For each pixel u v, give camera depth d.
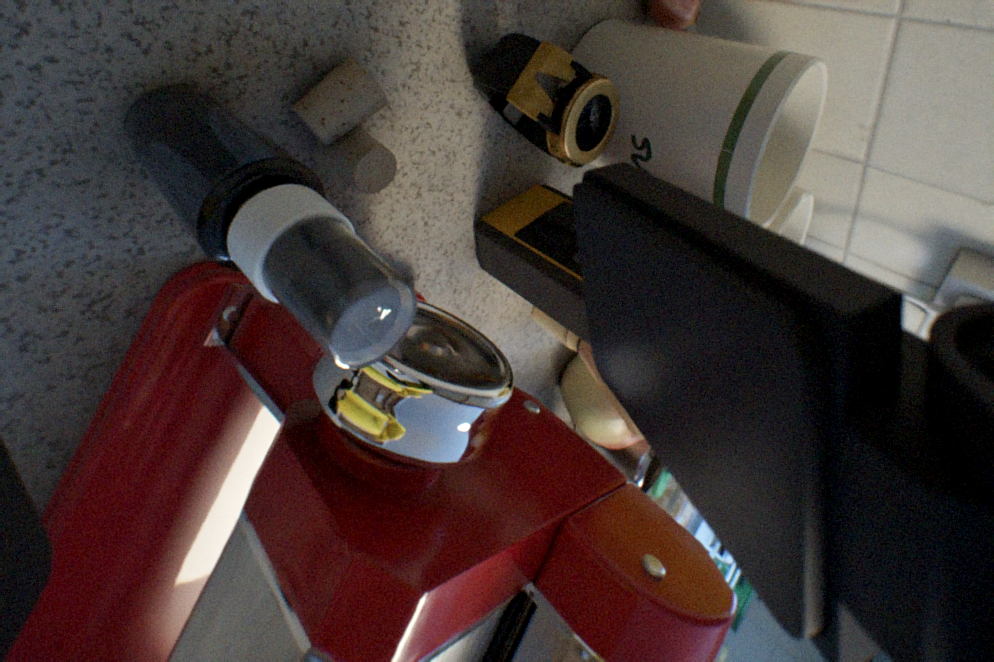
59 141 0.149
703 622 0.132
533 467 0.164
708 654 0.135
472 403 0.122
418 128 0.245
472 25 0.249
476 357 0.147
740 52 0.264
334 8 0.196
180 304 0.176
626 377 0.063
